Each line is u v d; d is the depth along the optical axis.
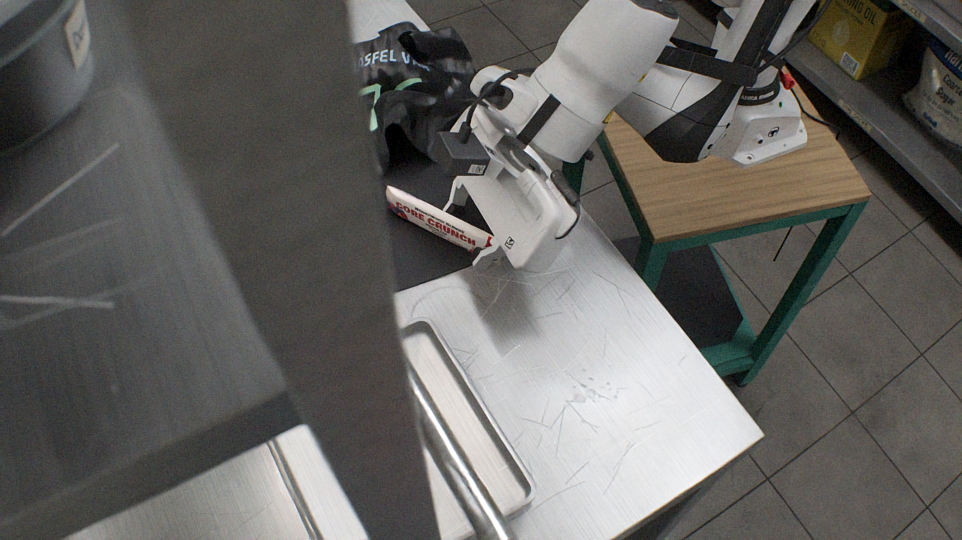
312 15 0.094
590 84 0.661
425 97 0.873
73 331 0.228
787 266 1.902
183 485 0.653
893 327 1.789
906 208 2.029
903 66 2.180
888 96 2.086
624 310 0.772
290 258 0.128
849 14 2.018
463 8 2.536
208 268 0.243
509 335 0.754
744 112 1.083
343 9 0.096
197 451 0.217
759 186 1.120
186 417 0.211
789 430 1.629
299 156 0.112
